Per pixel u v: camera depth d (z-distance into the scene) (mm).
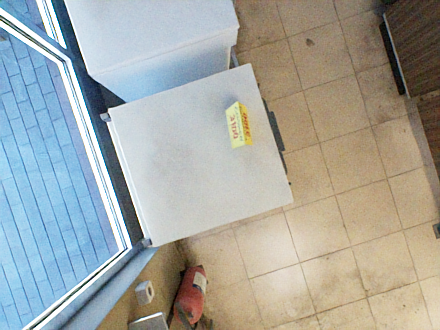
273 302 1797
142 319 845
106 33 815
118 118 805
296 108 1765
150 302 1075
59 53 1325
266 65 1757
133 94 1089
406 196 1778
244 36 1753
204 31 814
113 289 969
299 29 1752
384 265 1790
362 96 1762
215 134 806
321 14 1749
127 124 806
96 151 1413
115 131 808
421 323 1800
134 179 810
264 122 805
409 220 1783
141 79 973
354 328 1801
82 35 815
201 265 1630
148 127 806
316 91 1762
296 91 1762
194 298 1242
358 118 1766
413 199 1779
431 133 1598
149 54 819
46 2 1394
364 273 1792
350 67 1757
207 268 1792
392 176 1779
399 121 1766
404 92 1709
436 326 1801
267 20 1750
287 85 1761
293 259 1790
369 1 1746
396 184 1776
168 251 1543
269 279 1793
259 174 809
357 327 1801
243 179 810
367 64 1757
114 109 805
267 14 1749
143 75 946
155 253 1332
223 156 808
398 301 1796
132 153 808
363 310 1798
